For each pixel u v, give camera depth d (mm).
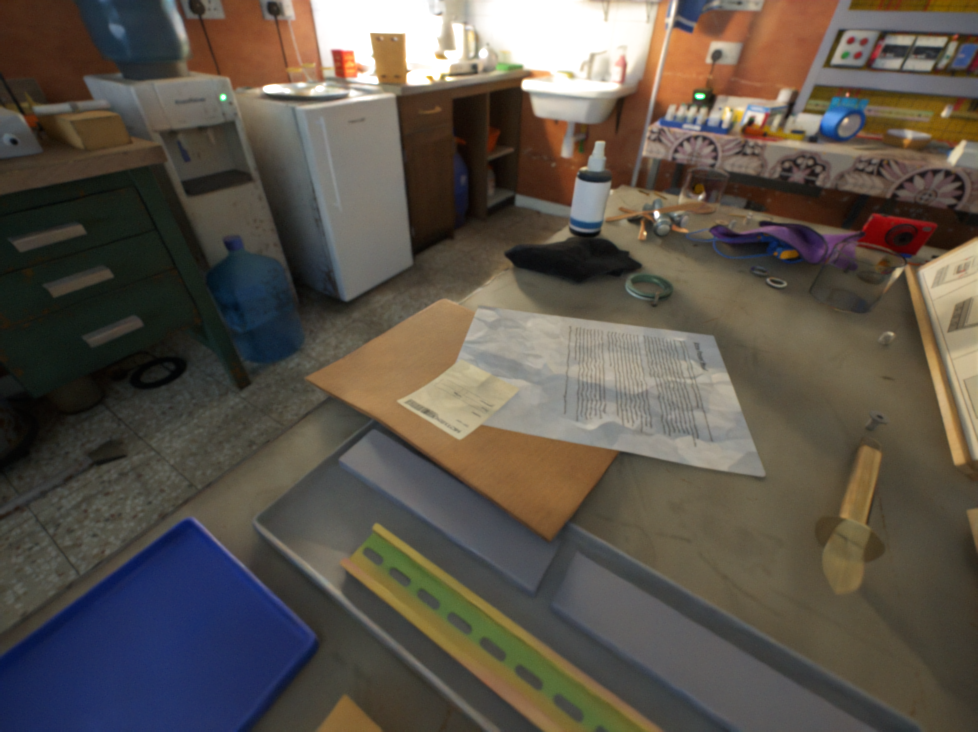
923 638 266
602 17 2286
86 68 1378
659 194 928
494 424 384
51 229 978
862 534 286
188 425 1439
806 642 262
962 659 257
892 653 259
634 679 241
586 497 337
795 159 1616
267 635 253
